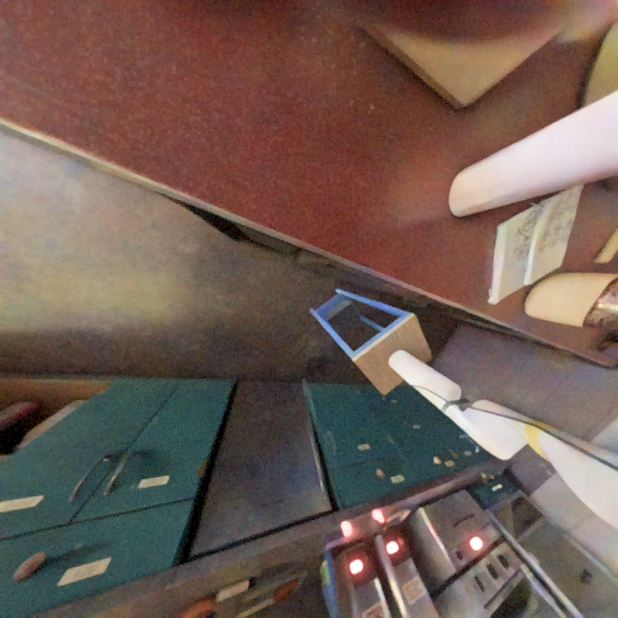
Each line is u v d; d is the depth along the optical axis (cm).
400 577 67.7
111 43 10.2
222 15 11.1
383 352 57.1
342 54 13.6
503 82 18.3
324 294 119.8
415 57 14.0
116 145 11.7
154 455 64.1
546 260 31.7
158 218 77.9
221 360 114.1
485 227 25.6
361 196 18.2
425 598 64.5
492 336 155.1
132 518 48.9
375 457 91.2
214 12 11.0
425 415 143.2
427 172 19.5
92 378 91.5
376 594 62.0
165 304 91.6
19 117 10.2
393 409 137.7
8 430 82.0
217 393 100.4
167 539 47.3
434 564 73.0
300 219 17.2
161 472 60.1
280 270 103.9
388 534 78.0
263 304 108.6
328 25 12.7
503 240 26.5
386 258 22.1
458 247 25.4
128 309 87.3
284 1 11.7
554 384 118.1
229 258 92.9
